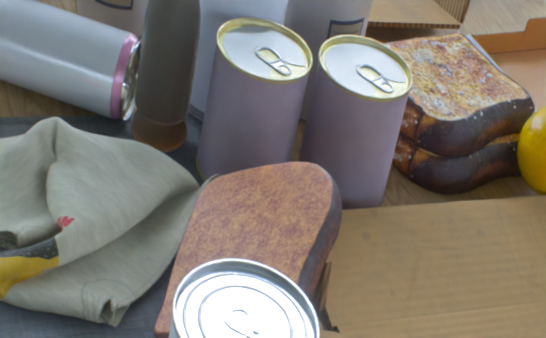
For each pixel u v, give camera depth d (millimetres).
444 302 817
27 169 793
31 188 791
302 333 603
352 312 788
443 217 867
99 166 795
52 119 806
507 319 821
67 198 764
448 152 912
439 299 817
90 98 873
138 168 819
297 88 827
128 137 888
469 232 866
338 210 725
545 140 899
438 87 938
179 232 794
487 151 939
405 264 828
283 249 711
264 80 809
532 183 923
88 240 749
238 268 630
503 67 1098
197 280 615
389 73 858
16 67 876
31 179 793
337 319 781
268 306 612
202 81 906
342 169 853
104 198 776
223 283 618
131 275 767
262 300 615
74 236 739
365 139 840
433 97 926
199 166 872
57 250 732
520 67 1105
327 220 712
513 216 890
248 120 826
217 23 880
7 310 727
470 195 932
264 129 829
